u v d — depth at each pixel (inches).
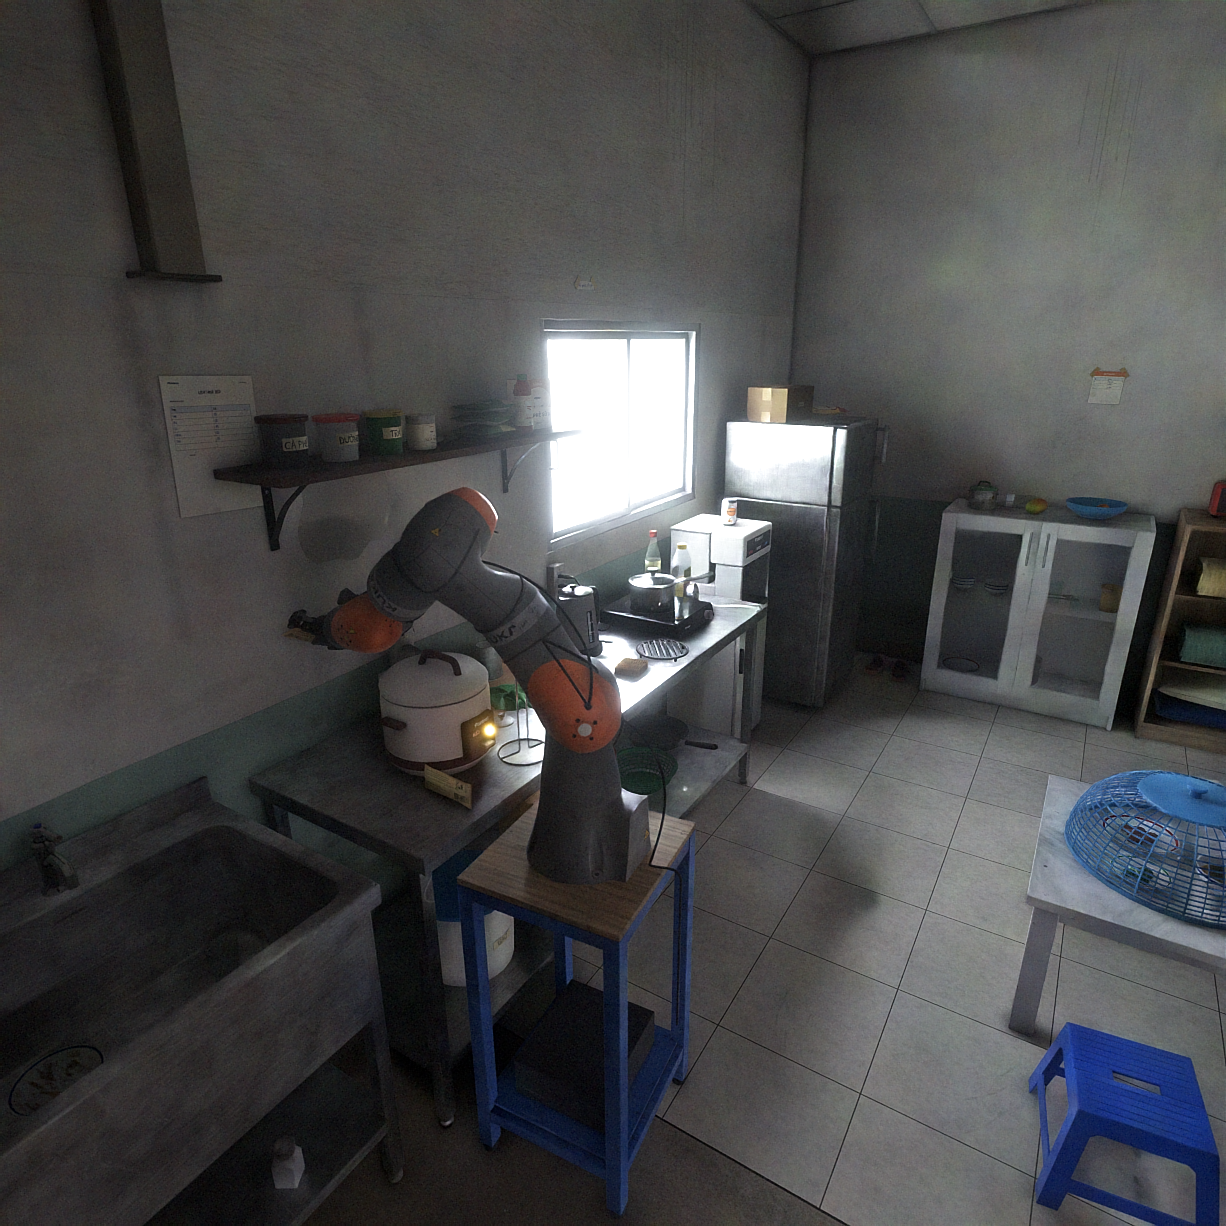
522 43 89.22
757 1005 88.62
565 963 81.22
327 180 71.40
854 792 130.05
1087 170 139.76
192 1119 49.80
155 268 58.35
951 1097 77.72
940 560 156.69
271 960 52.78
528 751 79.39
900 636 182.37
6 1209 40.99
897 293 162.04
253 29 63.43
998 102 143.85
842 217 163.52
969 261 153.50
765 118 145.38
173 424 63.28
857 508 152.55
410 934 88.76
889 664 179.90
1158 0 128.66
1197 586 137.28
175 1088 48.35
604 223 108.47
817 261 168.64
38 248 53.67
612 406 119.91
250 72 63.82
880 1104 77.06
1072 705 151.20
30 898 58.92
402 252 79.96
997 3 133.42
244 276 66.36
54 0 52.07
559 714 56.70
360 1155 65.19
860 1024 86.08
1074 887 80.23
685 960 73.52
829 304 169.86
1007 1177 70.27
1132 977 92.09
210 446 66.20
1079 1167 71.08
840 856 114.02
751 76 137.82
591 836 61.82
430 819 68.22
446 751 72.91
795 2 132.36
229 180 63.89
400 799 71.24
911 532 174.26
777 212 157.34
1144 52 131.33
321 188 71.03
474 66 83.82
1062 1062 81.39
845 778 134.22
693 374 139.69
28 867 59.29
